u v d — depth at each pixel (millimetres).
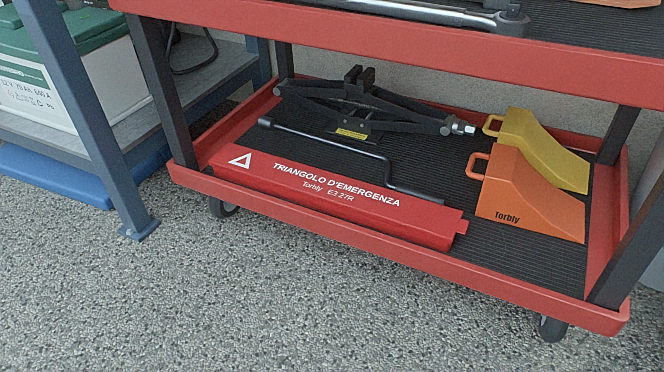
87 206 995
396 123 881
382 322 751
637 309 757
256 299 794
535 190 713
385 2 530
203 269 849
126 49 860
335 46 498
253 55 1113
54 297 809
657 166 704
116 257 878
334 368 692
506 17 476
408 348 714
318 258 862
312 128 958
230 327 752
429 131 857
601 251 679
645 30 495
